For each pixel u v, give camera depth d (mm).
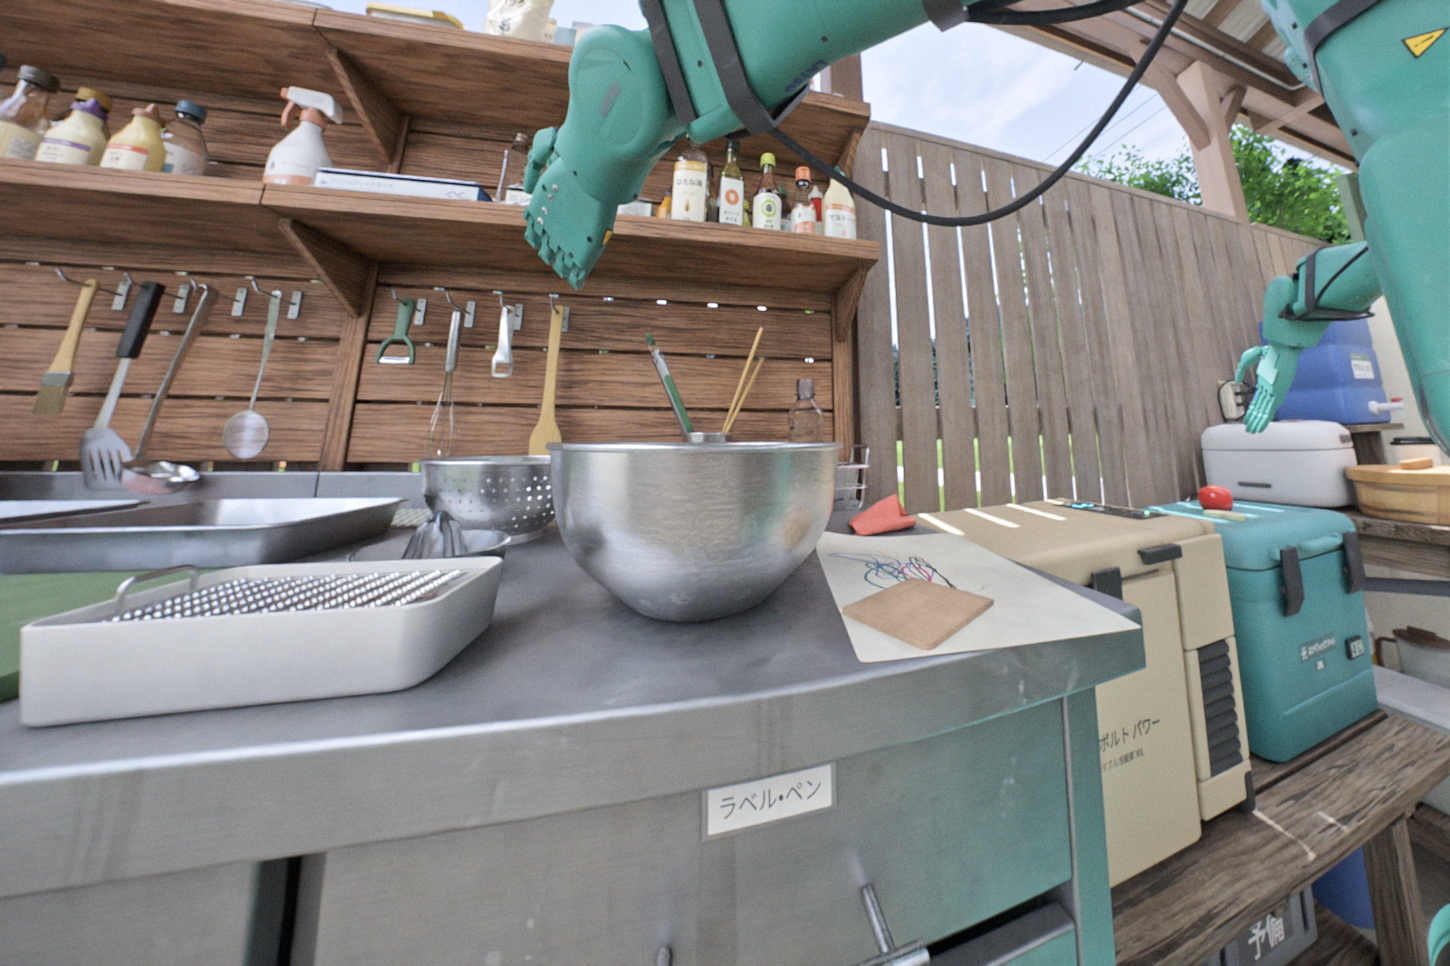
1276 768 636
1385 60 262
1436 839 728
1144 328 1342
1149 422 1273
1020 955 236
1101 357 1258
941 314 1112
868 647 243
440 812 155
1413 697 826
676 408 730
